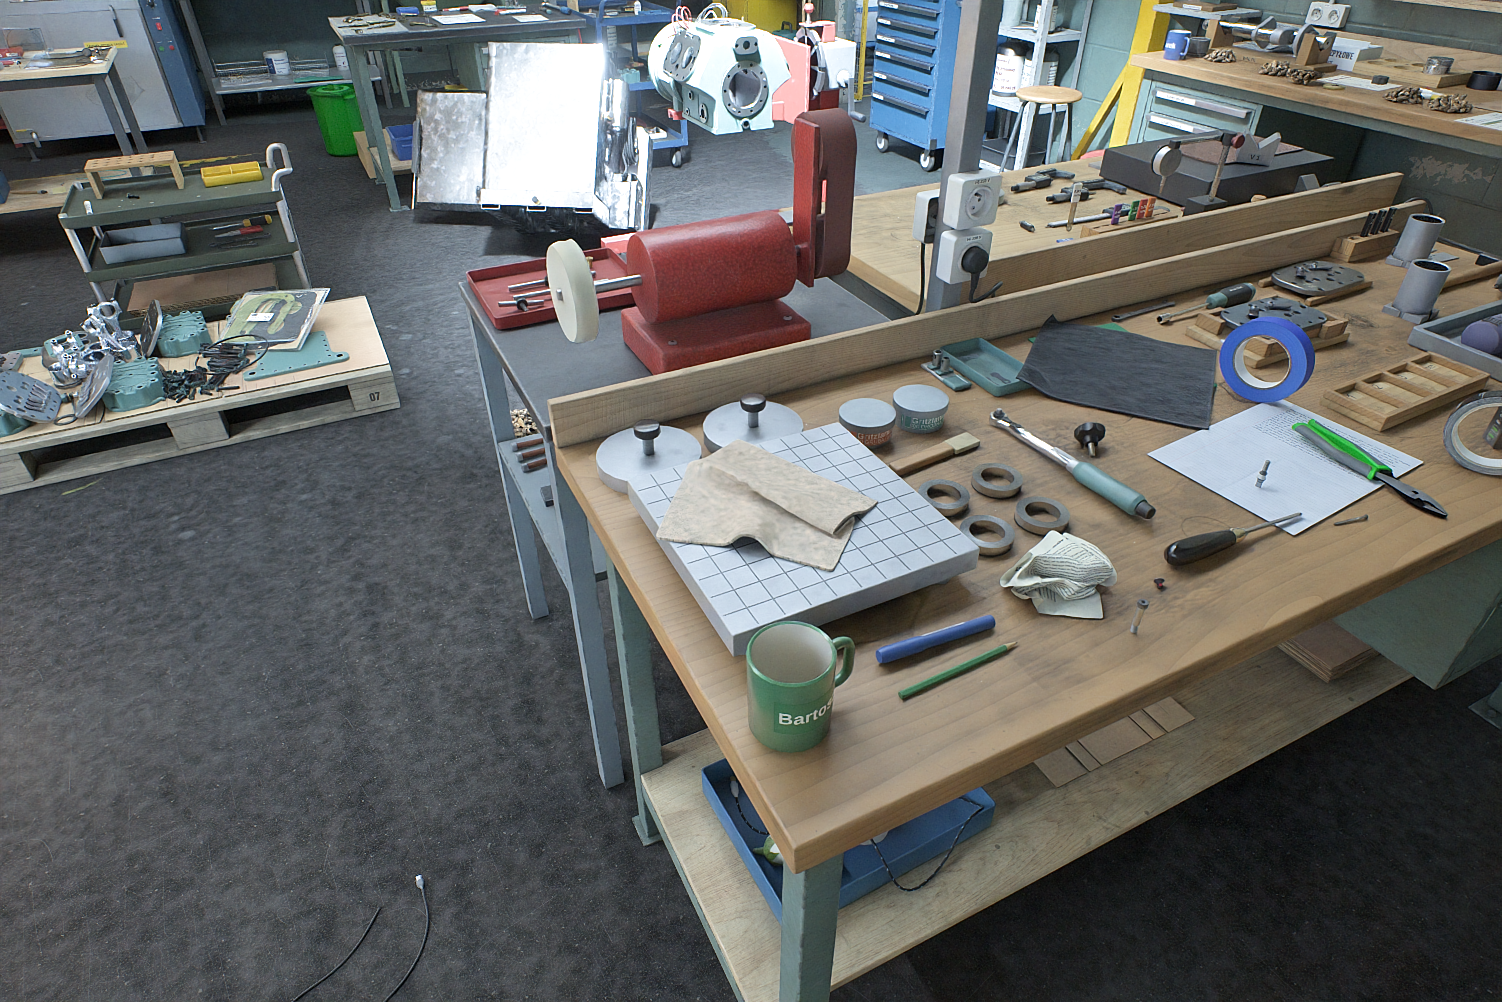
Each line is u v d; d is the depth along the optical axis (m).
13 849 1.672
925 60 4.952
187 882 1.617
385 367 2.953
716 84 3.027
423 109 4.399
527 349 1.464
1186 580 0.990
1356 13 3.380
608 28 7.339
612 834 1.694
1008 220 1.859
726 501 1.024
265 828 1.707
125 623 2.168
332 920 1.558
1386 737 1.875
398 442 2.840
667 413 1.267
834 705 0.845
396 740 1.877
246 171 3.401
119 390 2.684
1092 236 1.577
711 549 0.958
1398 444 1.218
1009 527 1.047
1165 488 1.135
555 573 2.315
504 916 1.563
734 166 5.390
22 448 2.571
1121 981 1.469
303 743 1.871
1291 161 1.963
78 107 5.459
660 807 1.513
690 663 0.890
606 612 2.194
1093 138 4.515
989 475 1.158
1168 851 1.661
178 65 5.569
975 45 1.202
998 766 0.809
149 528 2.477
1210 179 1.855
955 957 1.502
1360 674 1.754
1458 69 3.003
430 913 1.568
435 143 4.402
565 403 1.183
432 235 4.412
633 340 1.425
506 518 2.510
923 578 0.941
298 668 2.045
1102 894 1.592
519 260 4.132
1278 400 1.284
